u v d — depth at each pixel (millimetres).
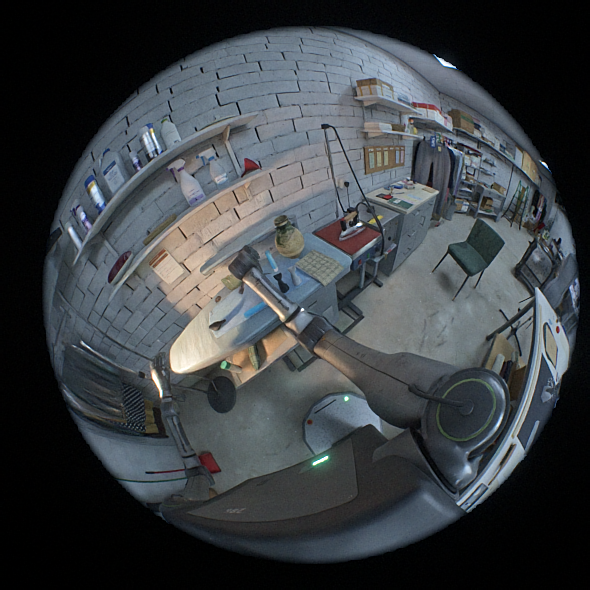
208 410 1246
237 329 700
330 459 171
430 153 1102
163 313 842
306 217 1177
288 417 1156
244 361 990
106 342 501
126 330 643
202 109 292
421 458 68
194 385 1436
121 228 390
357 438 209
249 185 700
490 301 1236
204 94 218
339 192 1193
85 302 293
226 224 840
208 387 1389
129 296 593
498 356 713
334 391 1233
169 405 389
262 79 288
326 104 578
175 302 877
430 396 115
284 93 425
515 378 491
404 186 1367
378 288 1739
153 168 319
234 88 275
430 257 1838
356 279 1873
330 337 391
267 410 1216
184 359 651
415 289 1625
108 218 292
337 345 352
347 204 1334
